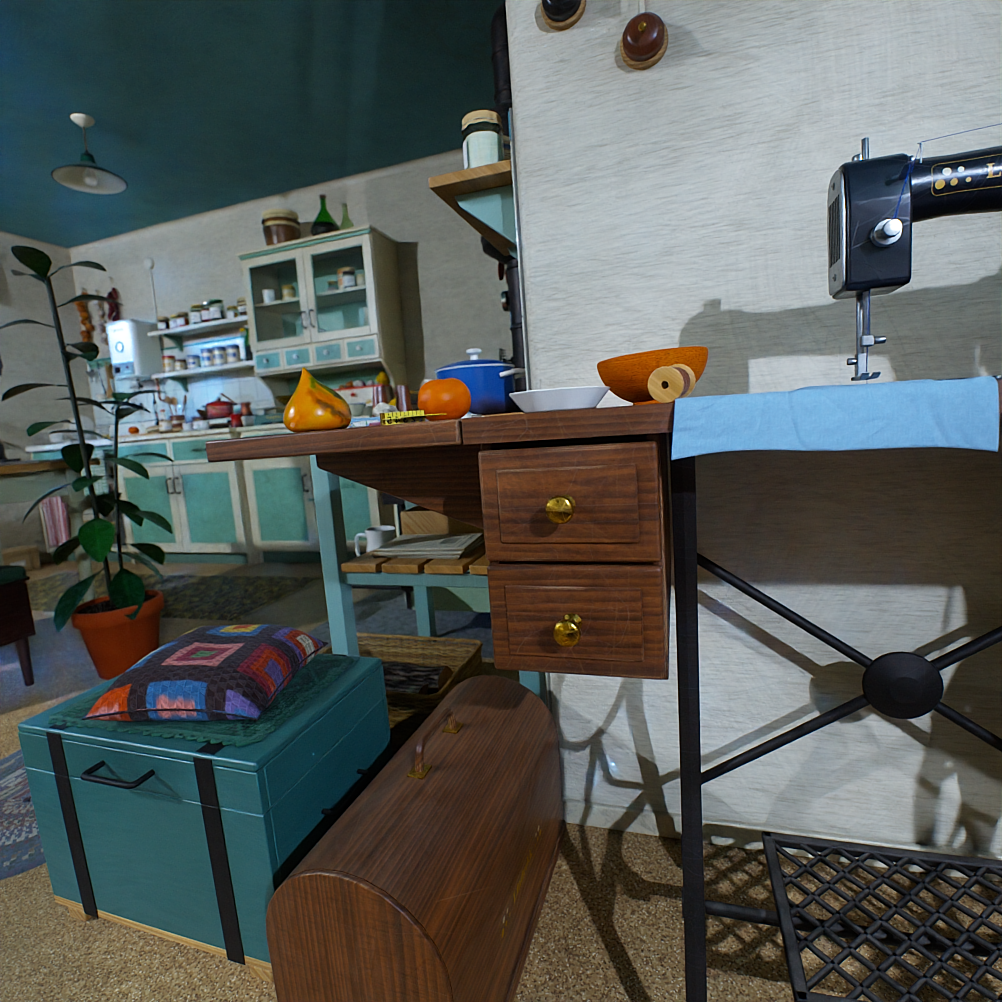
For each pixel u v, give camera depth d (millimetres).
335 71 2350
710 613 902
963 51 702
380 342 3143
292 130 2783
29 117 2456
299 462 3179
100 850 821
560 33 847
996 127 704
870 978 569
